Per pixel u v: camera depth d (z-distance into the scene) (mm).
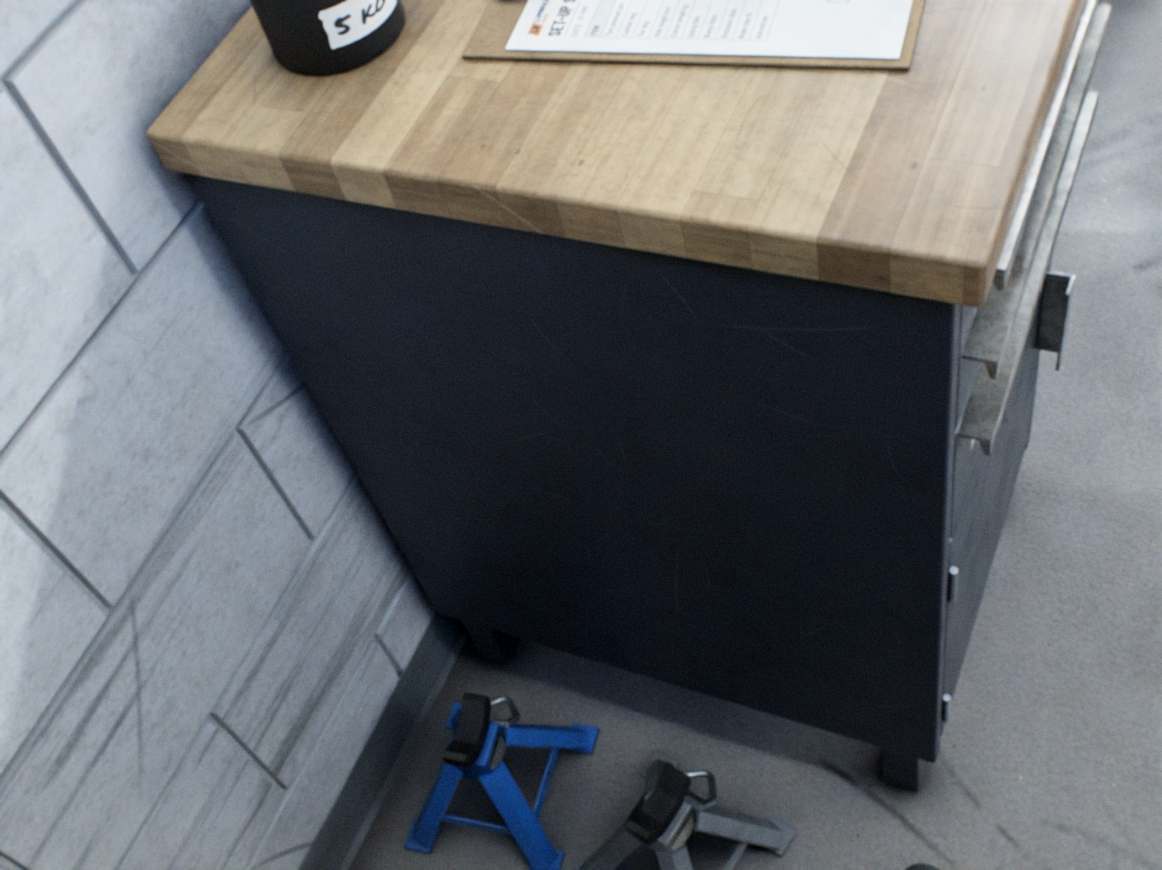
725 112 885
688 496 1142
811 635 1260
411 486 1350
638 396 1046
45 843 1092
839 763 1530
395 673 1582
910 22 898
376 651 1528
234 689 1289
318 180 958
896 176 819
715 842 1503
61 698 1073
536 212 887
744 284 885
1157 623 1558
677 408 1038
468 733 1461
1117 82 2113
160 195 1052
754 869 1476
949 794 1484
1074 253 1919
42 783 1074
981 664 1569
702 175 853
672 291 922
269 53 1030
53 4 918
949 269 776
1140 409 1739
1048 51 860
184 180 1073
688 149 870
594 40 951
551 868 1517
